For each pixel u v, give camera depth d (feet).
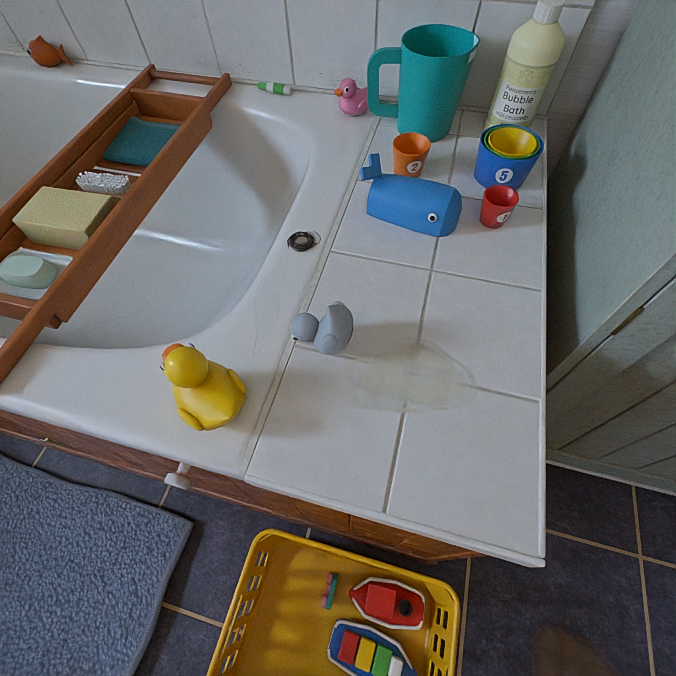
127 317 3.058
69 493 2.887
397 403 1.355
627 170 1.468
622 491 2.873
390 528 1.646
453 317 1.532
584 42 1.912
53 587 2.609
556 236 2.084
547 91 2.094
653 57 1.463
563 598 2.548
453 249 1.718
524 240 1.732
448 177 1.964
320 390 1.386
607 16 1.811
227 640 2.059
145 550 2.692
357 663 2.256
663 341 1.431
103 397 1.399
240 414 1.354
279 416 1.338
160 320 3.036
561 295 1.834
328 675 2.370
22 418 1.899
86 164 2.173
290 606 2.553
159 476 2.706
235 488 1.981
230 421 1.226
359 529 2.044
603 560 2.652
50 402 1.394
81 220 1.769
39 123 2.947
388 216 1.780
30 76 2.662
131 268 3.318
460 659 2.406
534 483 1.212
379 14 2.005
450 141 2.117
